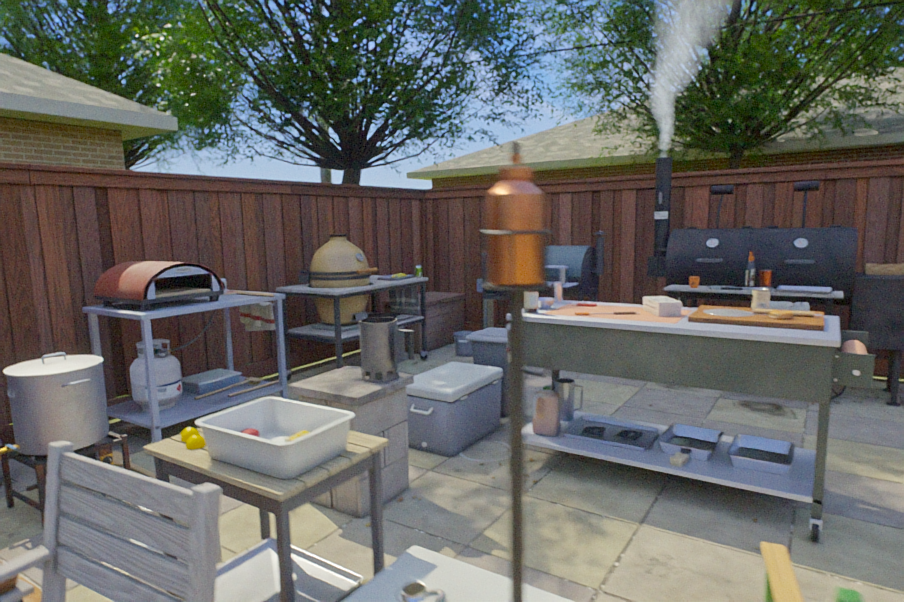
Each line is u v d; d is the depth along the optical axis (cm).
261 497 153.3
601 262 562.7
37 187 384.4
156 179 449.3
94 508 130.8
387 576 162.9
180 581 116.0
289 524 151.4
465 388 355.7
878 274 445.4
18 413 279.7
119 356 437.6
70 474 135.7
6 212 370.8
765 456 295.0
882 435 371.8
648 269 525.3
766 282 437.7
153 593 120.1
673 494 298.4
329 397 276.7
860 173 494.4
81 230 408.4
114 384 434.0
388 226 693.8
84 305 414.8
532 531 265.7
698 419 408.2
